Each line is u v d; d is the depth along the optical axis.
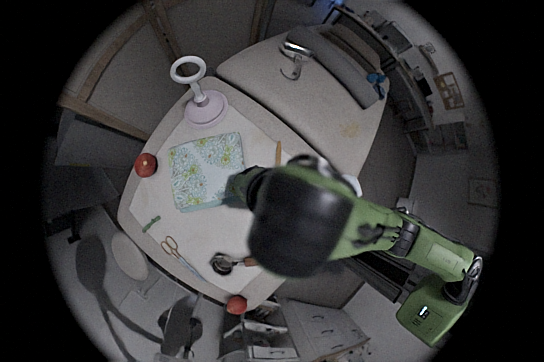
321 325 0.851
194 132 0.316
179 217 0.327
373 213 0.106
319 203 0.060
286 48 0.300
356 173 0.442
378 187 1.387
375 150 1.332
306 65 0.363
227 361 0.363
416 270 0.247
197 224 0.341
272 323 1.017
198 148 0.287
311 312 1.046
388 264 0.399
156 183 0.303
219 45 0.374
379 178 1.381
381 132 1.353
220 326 0.764
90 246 0.293
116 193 0.730
